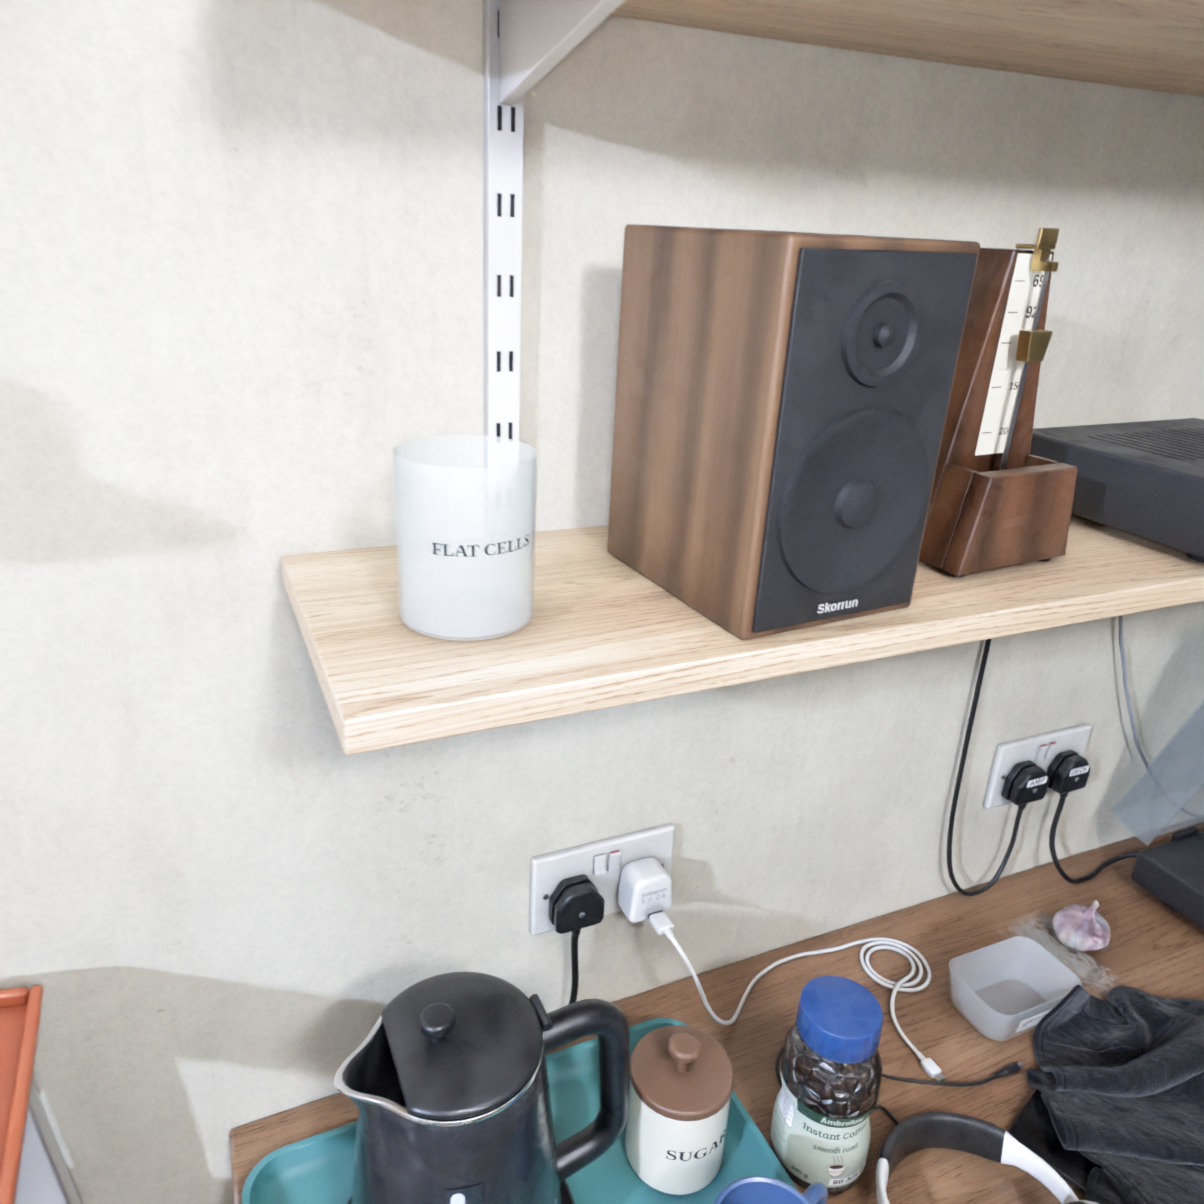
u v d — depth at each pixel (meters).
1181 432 0.846
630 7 0.566
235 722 0.673
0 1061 0.603
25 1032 0.615
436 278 0.617
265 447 0.612
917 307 0.497
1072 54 0.651
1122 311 0.893
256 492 0.620
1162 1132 0.808
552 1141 0.661
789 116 0.680
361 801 0.742
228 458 0.605
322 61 0.547
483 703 0.460
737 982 0.980
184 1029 0.751
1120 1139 0.799
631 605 0.577
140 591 0.613
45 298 0.533
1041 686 1.060
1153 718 1.180
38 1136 0.662
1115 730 1.155
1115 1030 0.944
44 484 0.567
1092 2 0.507
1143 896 1.146
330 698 0.466
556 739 0.800
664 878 0.856
